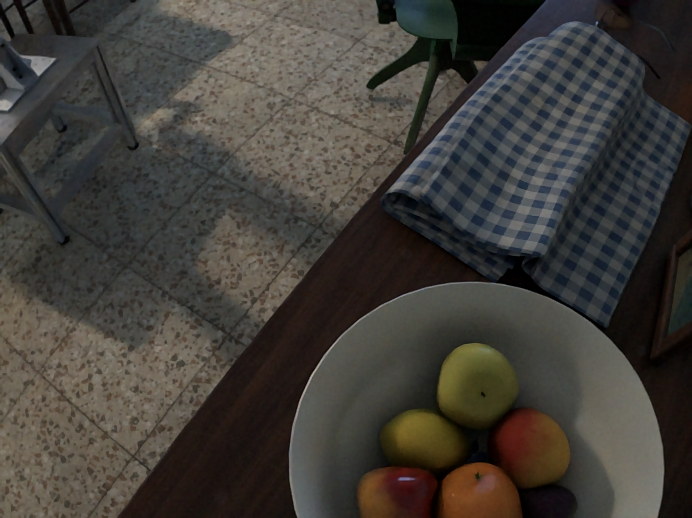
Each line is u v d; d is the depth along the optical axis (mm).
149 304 1533
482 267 596
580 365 493
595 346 478
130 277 1570
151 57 2007
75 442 1364
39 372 1446
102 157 1631
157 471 507
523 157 618
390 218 625
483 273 593
